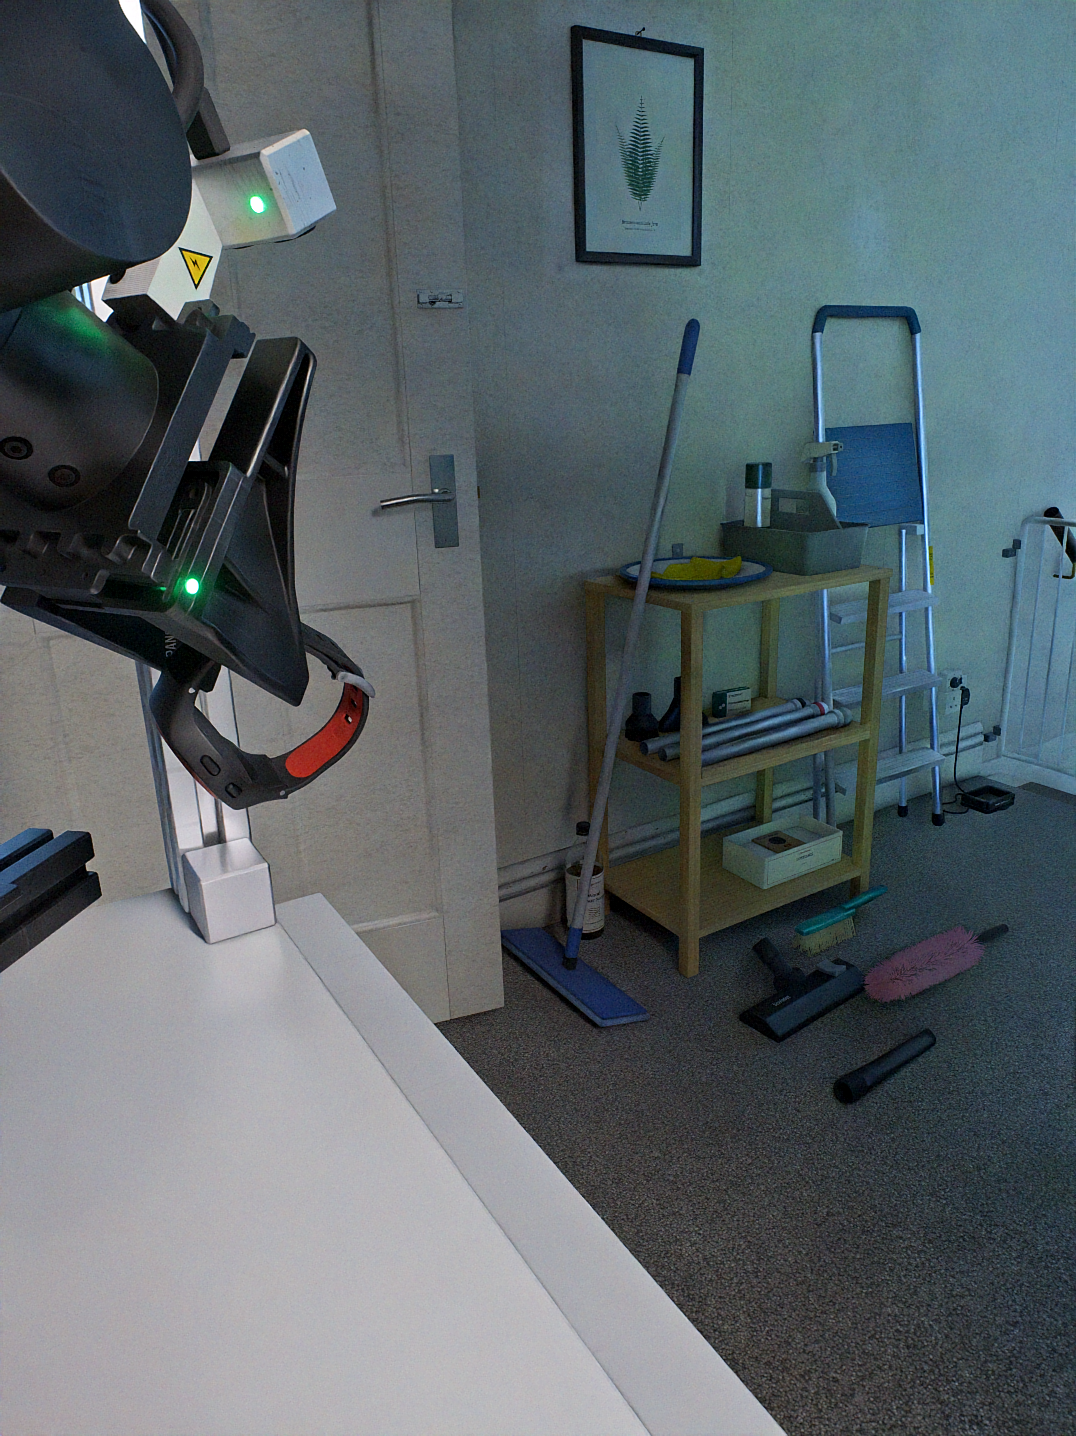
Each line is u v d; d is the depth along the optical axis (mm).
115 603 297
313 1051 416
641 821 2372
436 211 1518
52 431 271
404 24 1436
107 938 513
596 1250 317
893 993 1893
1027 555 2936
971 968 2040
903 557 2570
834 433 2360
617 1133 1622
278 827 1695
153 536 287
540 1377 274
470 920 1870
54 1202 342
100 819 1602
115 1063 414
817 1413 1167
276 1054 415
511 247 1859
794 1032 1845
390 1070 407
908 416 2530
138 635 358
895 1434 1140
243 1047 421
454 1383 273
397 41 1439
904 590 2592
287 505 329
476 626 1718
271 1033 429
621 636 2210
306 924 525
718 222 2089
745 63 2033
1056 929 2172
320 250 1488
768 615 2366
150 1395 273
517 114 1805
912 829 2688
